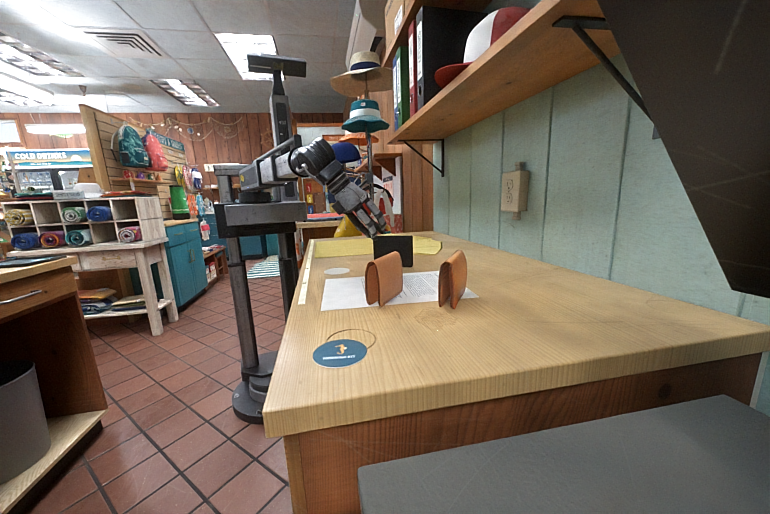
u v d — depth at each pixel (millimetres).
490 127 1005
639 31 194
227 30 2908
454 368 337
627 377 363
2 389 1040
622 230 591
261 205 1326
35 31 2780
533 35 480
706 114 197
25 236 2165
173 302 2739
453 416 328
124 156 2632
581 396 356
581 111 660
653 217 534
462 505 206
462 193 1240
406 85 1149
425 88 932
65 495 1125
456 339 403
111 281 2692
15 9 2468
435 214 1553
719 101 187
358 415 302
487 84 691
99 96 4457
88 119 2437
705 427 262
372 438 315
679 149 226
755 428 258
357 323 469
